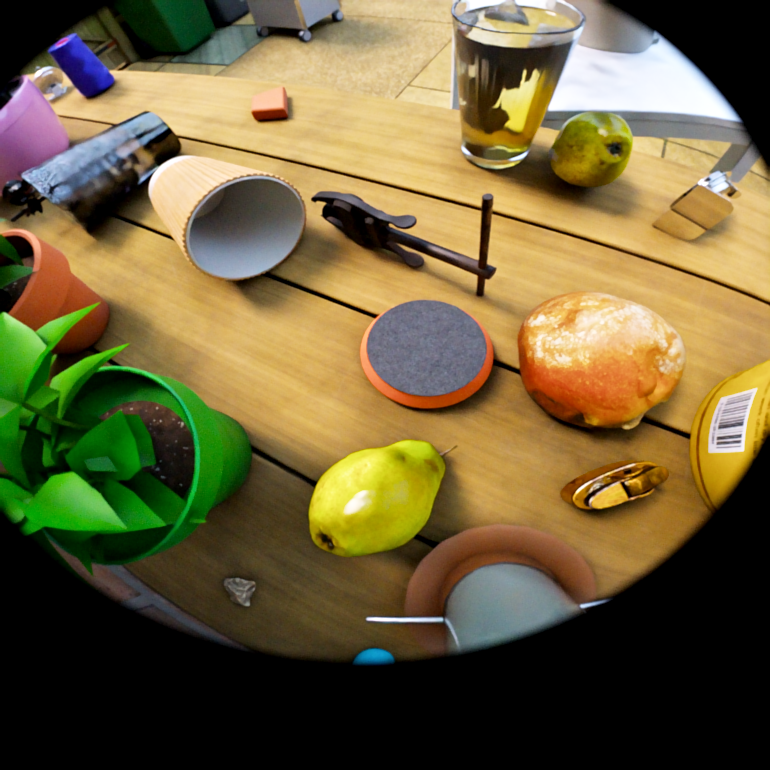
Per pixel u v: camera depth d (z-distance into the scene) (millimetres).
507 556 193
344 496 173
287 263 323
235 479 221
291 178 369
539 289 277
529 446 230
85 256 368
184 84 497
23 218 421
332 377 271
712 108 353
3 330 129
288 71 2026
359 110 403
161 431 194
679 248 273
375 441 247
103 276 351
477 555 202
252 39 2312
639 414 195
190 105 466
